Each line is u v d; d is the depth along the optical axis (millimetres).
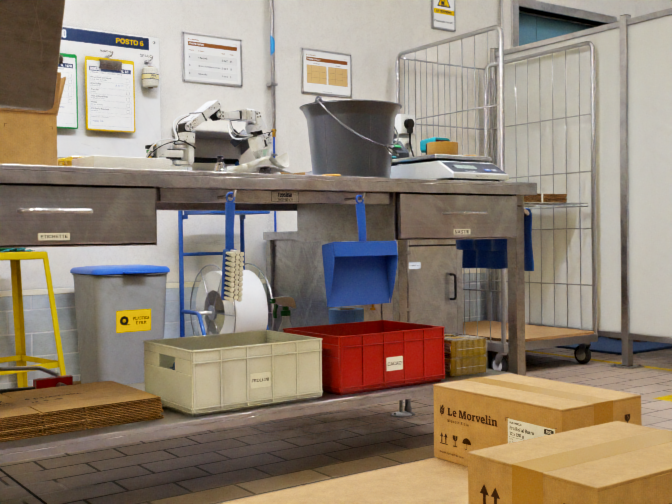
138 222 2088
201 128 4214
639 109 4454
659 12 4341
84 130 3870
